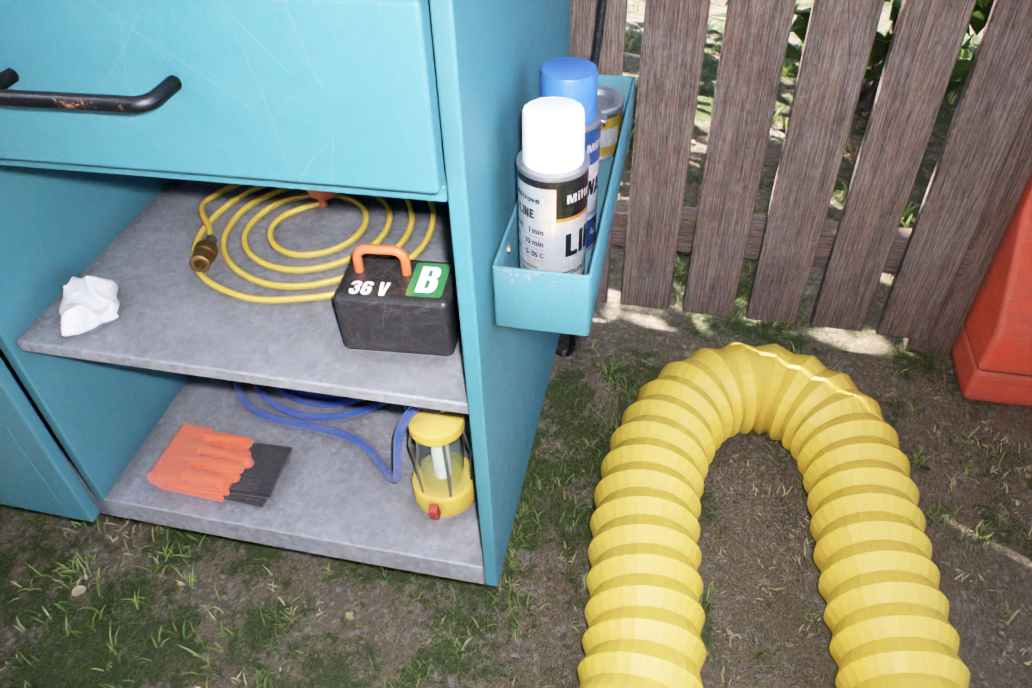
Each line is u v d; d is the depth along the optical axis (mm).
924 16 1023
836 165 1190
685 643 889
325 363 813
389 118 534
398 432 926
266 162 581
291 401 1161
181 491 1035
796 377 1176
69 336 857
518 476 1031
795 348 1407
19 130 609
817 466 1099
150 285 920
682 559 966
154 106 528
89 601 1088
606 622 909
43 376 903
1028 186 1155
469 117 568
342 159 565
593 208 788
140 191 1036
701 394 1158
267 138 566
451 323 784
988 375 1271
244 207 1026
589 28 1131
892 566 937
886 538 968
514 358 888
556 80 691
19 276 850
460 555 960
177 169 603
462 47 527
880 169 1180
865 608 916
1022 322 1200
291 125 555
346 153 561
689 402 1151
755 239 1329
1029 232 1170
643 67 1153
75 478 999
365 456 1080
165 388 1146
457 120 547
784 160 1203
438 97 540
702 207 1289
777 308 1393
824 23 1055
